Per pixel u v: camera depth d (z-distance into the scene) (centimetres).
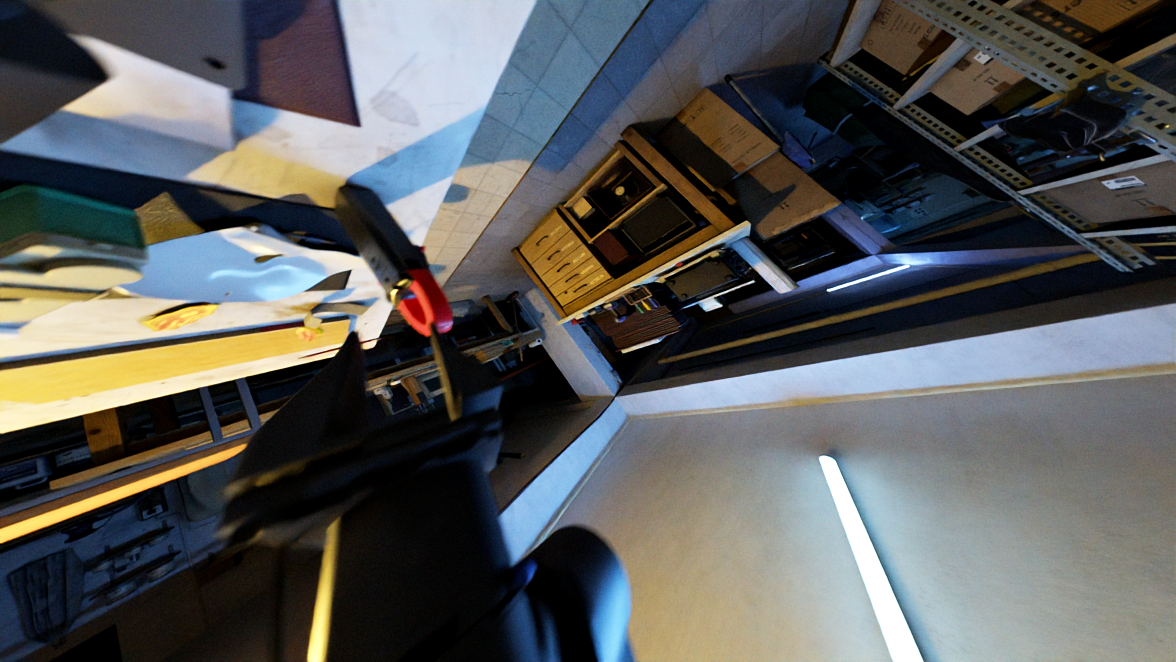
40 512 57.7
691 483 158.9
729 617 90.2
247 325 39.8
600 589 10.6
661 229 132.2
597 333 616.1
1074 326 115.1
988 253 260.2
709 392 227.0
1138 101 70.7
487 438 10.4
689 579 107.3
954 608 71.7
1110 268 182.2
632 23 80.6
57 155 15.1
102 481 64.8
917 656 65.7
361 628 6.4
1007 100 118.0
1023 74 81.0
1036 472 92.8
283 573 7.9
